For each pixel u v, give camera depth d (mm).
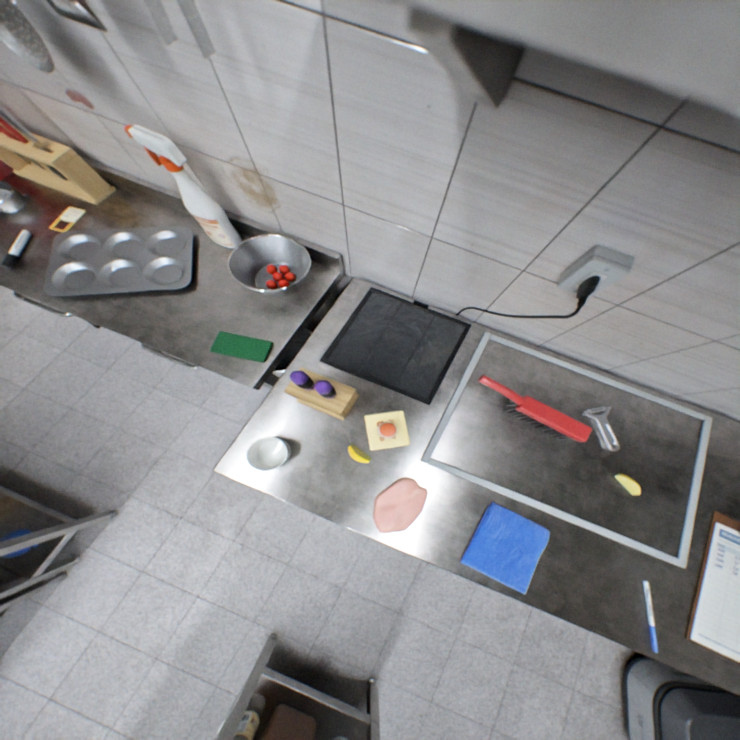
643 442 661
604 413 666
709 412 696
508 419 656
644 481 634
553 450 641
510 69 255
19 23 387
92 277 689
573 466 634
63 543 1098
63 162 658
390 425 436
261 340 661
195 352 653
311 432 617
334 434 619
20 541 932
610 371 734
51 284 663
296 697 996
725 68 87
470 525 583
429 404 646
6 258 672
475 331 719
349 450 600
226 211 705
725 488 642
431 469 611
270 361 659
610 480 630
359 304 710
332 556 1302
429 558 560
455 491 601
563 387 689
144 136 483
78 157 675
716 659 542
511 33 97
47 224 727
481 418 652
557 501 609
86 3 320
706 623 556
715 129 265
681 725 1012
